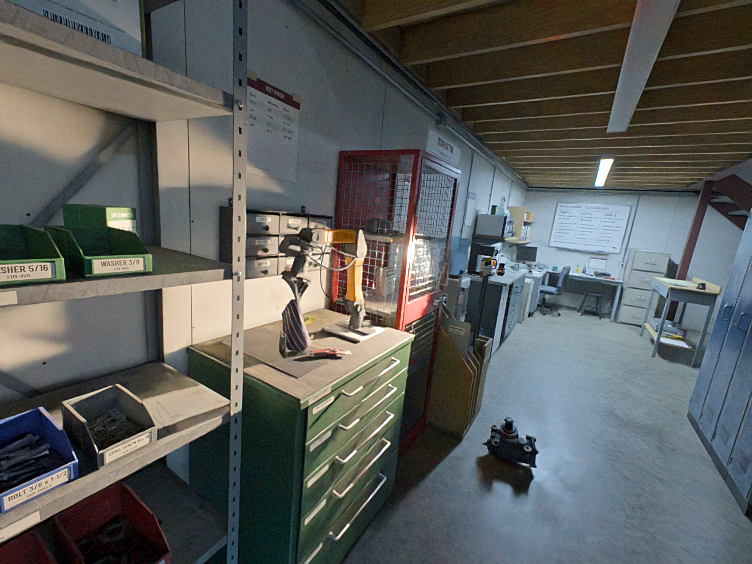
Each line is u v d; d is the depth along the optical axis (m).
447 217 3.356
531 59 2.017
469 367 2.318
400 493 1.829
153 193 1.049
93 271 0.614
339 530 1.308
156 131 1.000
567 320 5.809
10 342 0.860
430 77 2.349
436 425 2.409
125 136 0.971
